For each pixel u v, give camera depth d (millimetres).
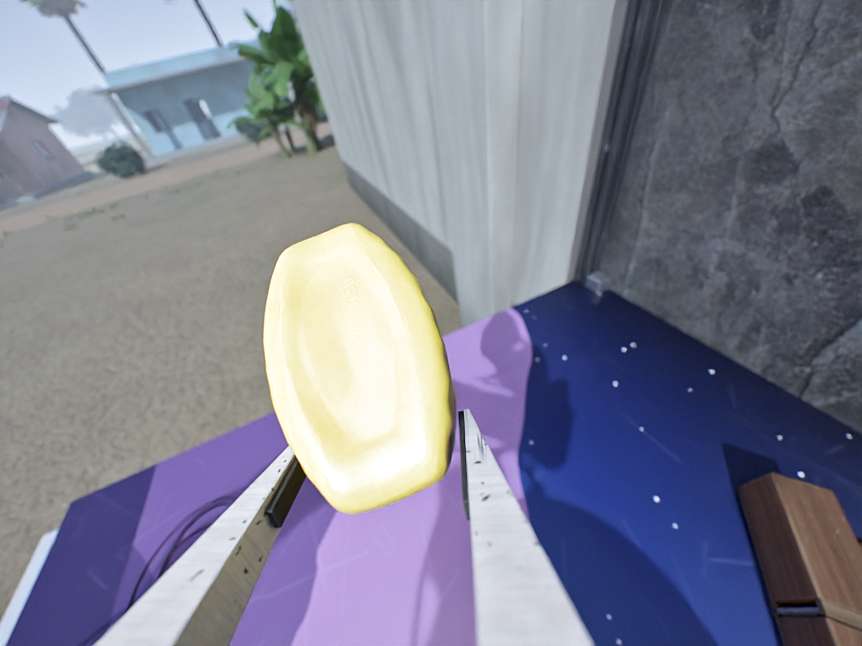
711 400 514
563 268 998
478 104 895
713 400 514
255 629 402
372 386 86
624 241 676
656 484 440
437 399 81
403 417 81
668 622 340
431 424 78
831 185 377
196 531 508
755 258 475
